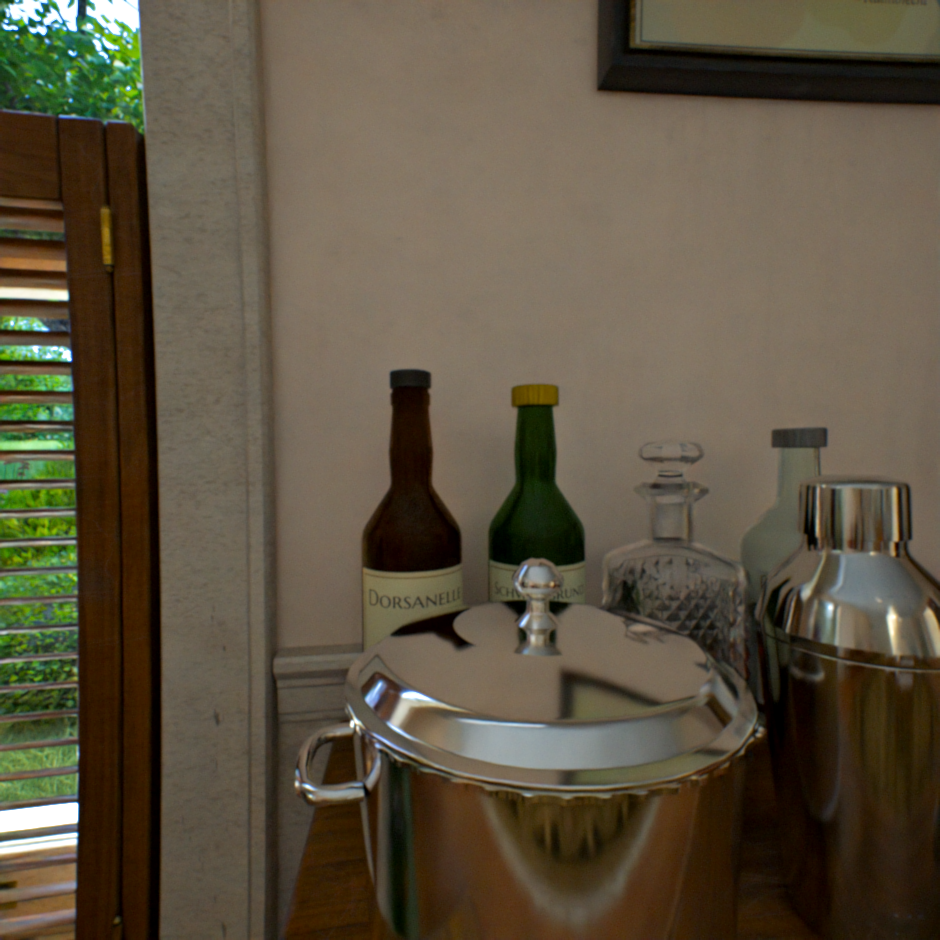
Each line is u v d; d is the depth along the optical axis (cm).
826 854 25.7
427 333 51.2
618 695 17.7
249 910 47.7
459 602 39.3
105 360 45.7
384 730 17.9
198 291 47.1
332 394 50.3
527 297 52.3
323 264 49.9
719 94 53.8
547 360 52.7
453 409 51.7
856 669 23.9
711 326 54.7
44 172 44.9
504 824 15.6
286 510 50.0
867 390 56.8
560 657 19.5
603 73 51.0
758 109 54.7
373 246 50.4
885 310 56.9
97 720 46.2
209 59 46.8
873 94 54.8
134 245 45.7
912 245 57.0
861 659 23.7
